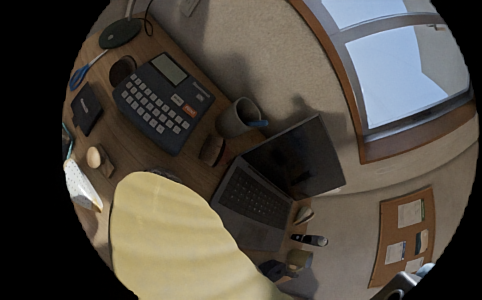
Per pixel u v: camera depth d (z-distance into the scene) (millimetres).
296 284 353
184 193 79
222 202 221
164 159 166
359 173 453
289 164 288
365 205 529
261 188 318
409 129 271
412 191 319
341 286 204
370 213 469
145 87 115
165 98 147
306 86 256
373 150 369
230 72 275
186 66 234
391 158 322
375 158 345
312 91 261
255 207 283
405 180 393
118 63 57
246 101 262
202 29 187
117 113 92
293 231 390
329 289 224
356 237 423
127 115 96
